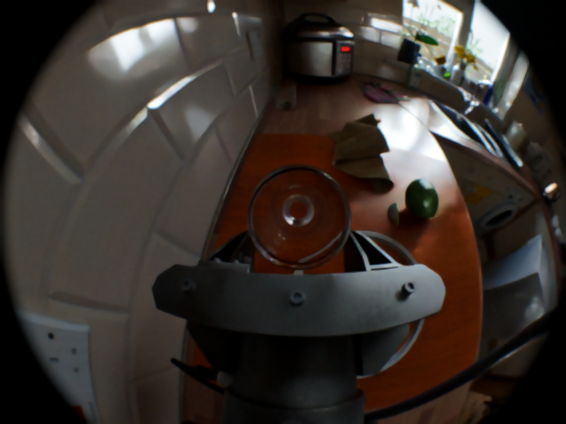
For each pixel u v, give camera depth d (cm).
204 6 9.0
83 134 5.1
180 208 19.9
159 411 7.5
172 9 5.6
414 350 15.4
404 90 59.3
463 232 22.9
